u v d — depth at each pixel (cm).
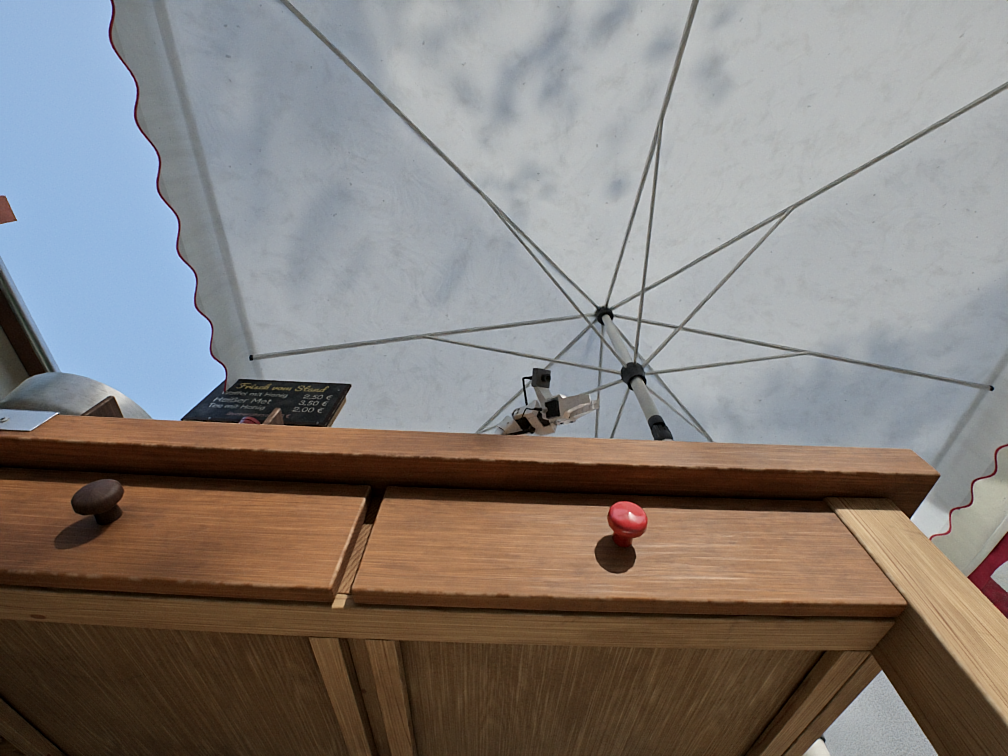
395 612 32.3
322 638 34.2
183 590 31.7
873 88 134.7
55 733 47.6
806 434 205.5
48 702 43.8
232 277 151.0
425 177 159.6
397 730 42.2
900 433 188.8
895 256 162.7
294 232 150.1
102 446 39.2
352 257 161.8
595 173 161.4
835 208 165.1
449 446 40.8
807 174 159.8
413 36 128.4
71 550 32.9
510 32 126.4
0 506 36.1
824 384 193.6
